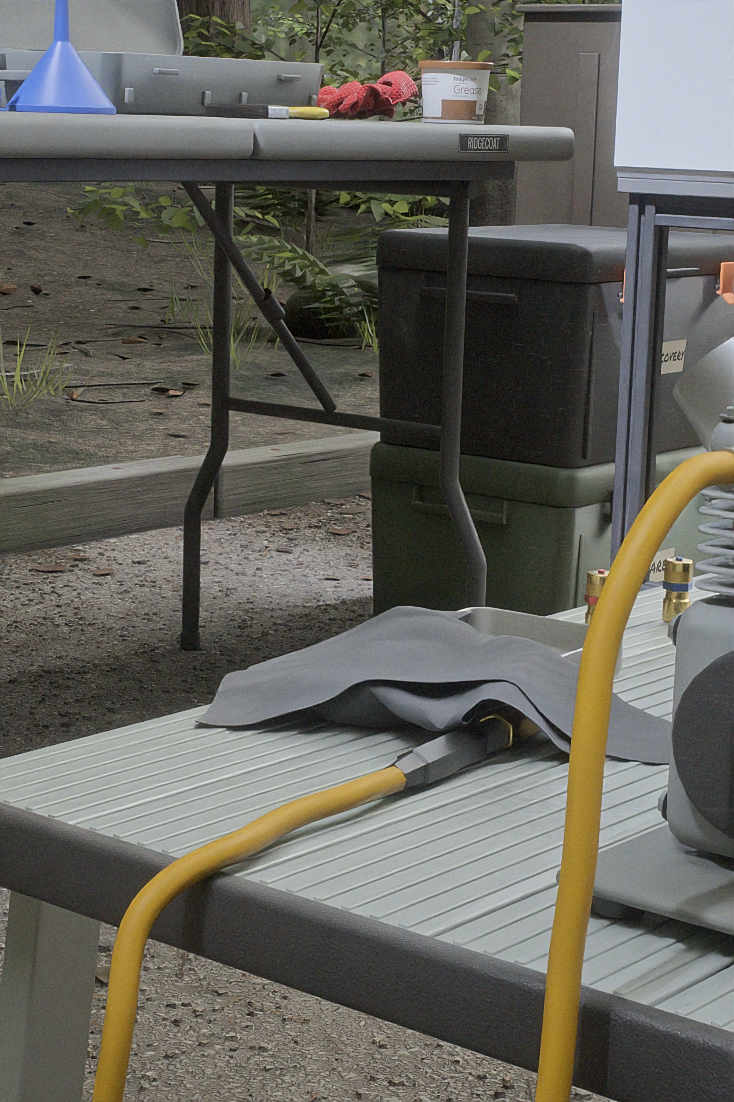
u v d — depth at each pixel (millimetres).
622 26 2598
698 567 811
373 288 6604
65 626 3352
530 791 964
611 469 3096
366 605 3560
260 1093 1782
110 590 3610
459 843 888
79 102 2338
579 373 3009
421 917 805
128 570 3770
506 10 8654
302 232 7317
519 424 3069
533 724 1034
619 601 701
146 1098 1767
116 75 2488
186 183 2732
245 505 4317
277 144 2410
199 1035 1890
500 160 2738
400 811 931
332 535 4139
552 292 3001
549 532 3053
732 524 817
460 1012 768
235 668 3133
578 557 3067
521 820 920
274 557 3918
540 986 746
